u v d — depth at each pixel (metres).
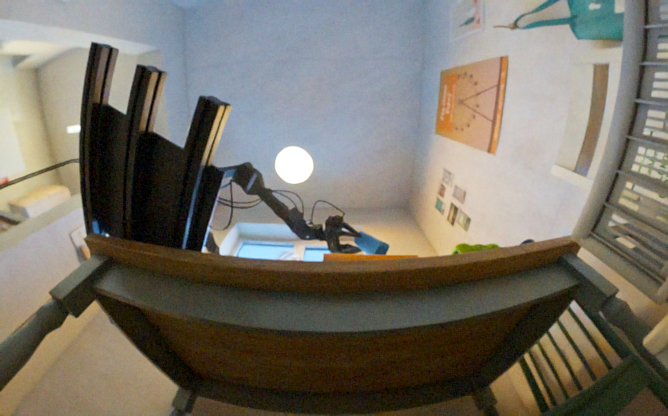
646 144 0.108
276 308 0.313
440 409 0.526
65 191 1.685
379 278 0.339
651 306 0.180
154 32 1.198
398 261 0.354
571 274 0.306
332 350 0.436
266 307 0.313
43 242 0.532
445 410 0.518
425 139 1.738
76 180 2.099
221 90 1.774
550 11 0.462
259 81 1.757
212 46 1.625
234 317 0.287
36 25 0.402
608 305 0.206
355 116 1.875
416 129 1.912
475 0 0.858
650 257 0.122
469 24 0.961
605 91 0.342
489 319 0.417
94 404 0.357
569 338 0.338
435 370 0.522
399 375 0.519
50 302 0.192
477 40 0.928
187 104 1.782
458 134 1.223
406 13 1.539
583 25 0.339
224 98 1.802
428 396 0.528
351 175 2.075
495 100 0.858
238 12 1.526
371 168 2.049
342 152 1.993
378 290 0.351
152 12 1.120
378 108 1.848
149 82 0.254
